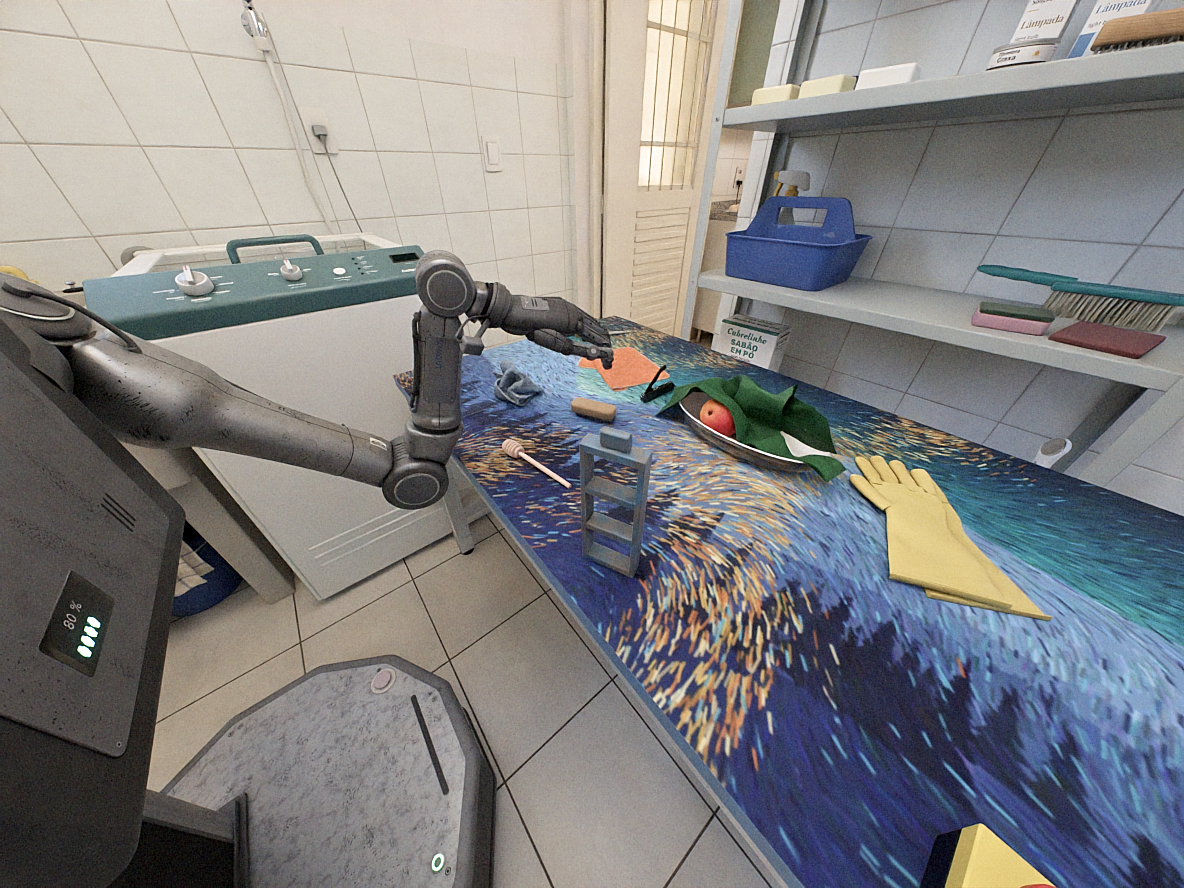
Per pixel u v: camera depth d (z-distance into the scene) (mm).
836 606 419
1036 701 342
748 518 528
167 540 369
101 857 196
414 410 561
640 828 762
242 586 1230
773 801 290
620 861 726
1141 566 456
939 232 872
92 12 860
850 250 873
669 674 364
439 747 673
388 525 1176
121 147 964
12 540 222
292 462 505
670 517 531
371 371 938
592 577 453
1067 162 705
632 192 1882
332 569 1125
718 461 634
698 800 795
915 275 933
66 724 204
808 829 277
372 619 1132
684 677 362
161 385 395
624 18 1486
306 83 1113
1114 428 779
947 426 996
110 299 658
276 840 581
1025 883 221
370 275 861
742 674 363
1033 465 614
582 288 2041
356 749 672
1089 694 346
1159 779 297
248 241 813
